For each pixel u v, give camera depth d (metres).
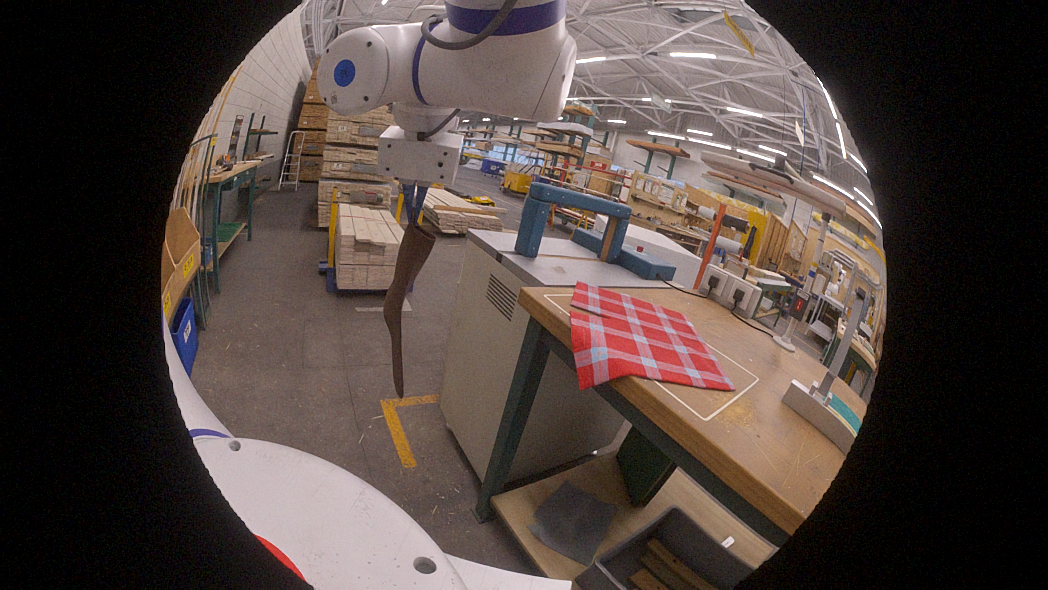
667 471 0.950
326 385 1.436
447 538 0.909
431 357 1.940
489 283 1.035
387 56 0.225
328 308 2.101
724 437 0.375
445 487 1.129
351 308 2.197
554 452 1.197
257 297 1.902
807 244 6.943
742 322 0.943
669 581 0.631
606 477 1.126
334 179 3.636
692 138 8.293
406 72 0.254
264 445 0.097
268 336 1.586
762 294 3.340
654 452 0.994
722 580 0.542
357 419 1.314
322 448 1.087
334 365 1.595
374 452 1.179
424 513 0.985
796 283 5.346
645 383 0.479
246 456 0.085
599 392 0.600
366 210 3.003
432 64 0.248
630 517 0.945
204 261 1.327
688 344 0.644
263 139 4.045
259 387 1.215
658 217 5.467
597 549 0.805
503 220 7.030
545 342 0.738
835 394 0.552
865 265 4.951
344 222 2.358
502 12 0.163
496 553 0.894
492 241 1.084
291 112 6.073
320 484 0.095
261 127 3.599
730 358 0.641
